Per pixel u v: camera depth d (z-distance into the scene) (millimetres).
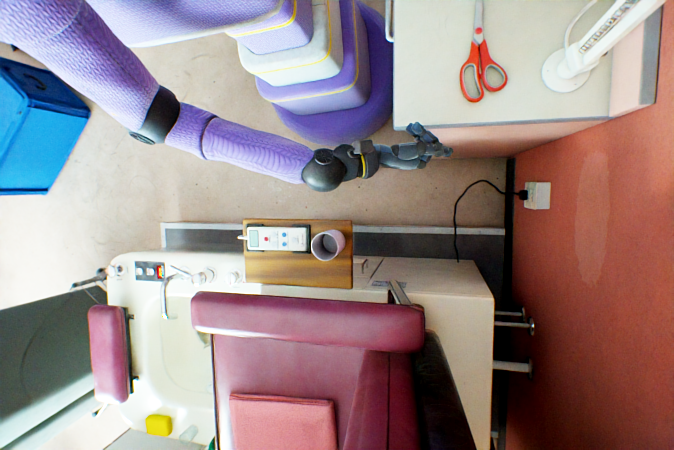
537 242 1034
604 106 588
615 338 591
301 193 1644
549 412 911
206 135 559
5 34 324
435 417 494
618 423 578
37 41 340
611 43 445
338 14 1058
